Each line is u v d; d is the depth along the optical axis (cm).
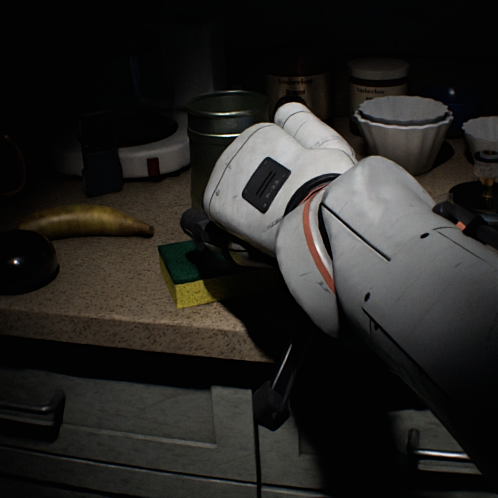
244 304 76.5
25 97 136.4
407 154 100.2
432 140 99.3
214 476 84.4
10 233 81.7
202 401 81.3
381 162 45.3
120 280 81.8
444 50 120.1
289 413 51.5
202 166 85.6
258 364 77.2
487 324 28.8
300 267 43.6
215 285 76.3
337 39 123.3
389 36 121.2
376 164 44.6
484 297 30.1
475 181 90.6
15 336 79.6
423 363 30.7
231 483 84.3
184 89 115.9
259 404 51.9
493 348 27.6
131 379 82.3
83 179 100.4
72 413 86.2
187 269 76.3
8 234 81.6
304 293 43.6
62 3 130.3
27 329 78.8
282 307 75.7
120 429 85.5
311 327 51.5
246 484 83.9
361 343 44.8
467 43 118.8
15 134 127.0
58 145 107.6
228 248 65.5
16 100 137.1
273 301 76.7
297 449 80.4
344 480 80.7
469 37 118.3
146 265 84.4
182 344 75.1
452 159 107.4
